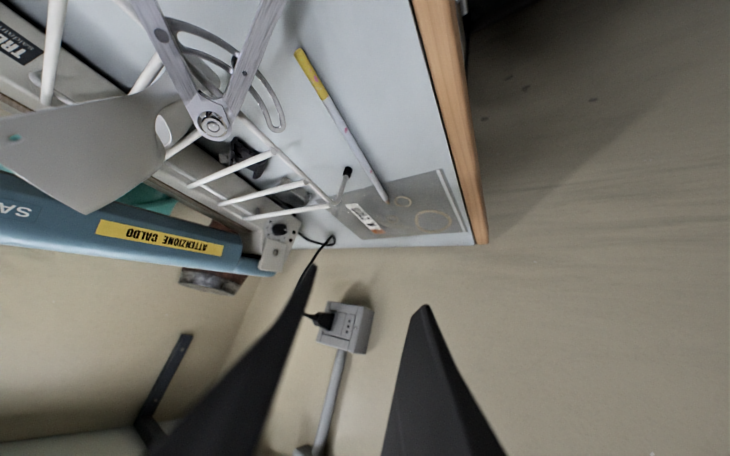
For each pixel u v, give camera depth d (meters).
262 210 0.375
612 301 0.285
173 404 0.506
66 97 0.197
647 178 0.327
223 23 0.170
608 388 0.253
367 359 0.408
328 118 0.225
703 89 0.345
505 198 0.421
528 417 0.274
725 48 0.356
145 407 0.454
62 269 0.386
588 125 0.408
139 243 0.250
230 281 0.467
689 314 0.250
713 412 0.215
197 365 0.547
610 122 0.391
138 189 0.318
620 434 0.235
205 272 0.438
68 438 0.372
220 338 0.593
